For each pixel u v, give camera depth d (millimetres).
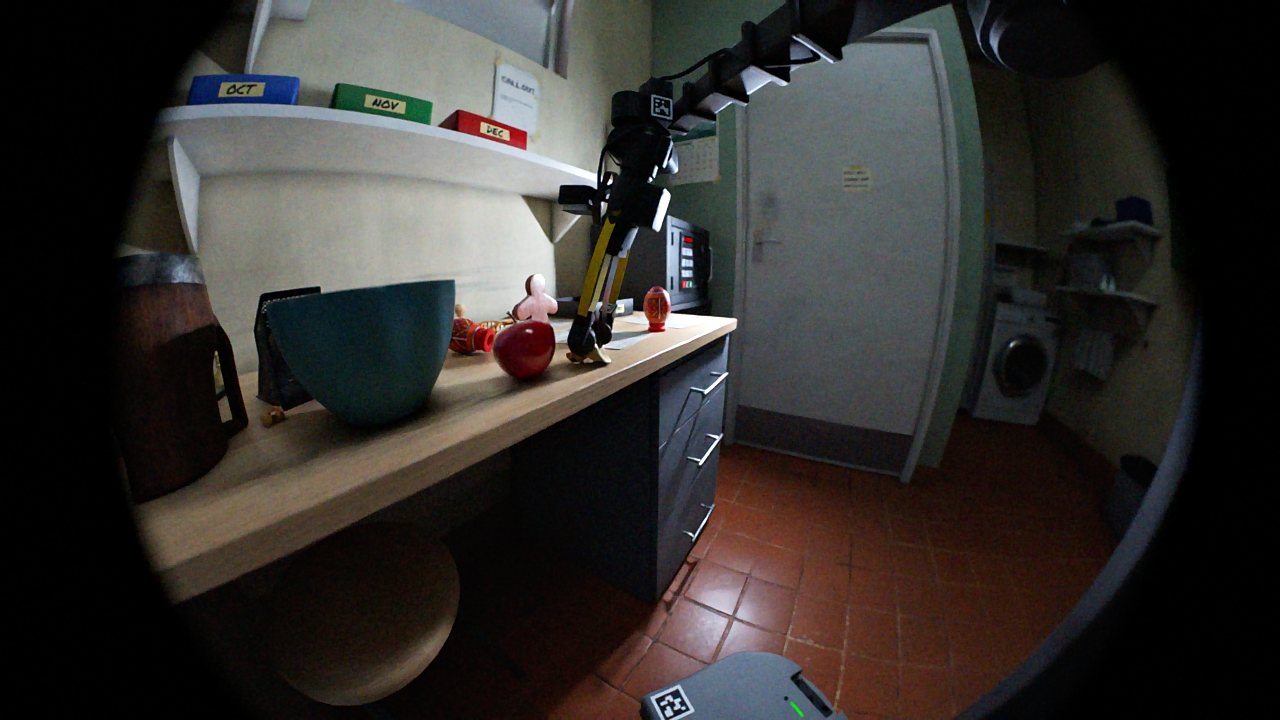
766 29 191
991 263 1394
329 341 155
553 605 693
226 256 252
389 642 201
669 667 536
